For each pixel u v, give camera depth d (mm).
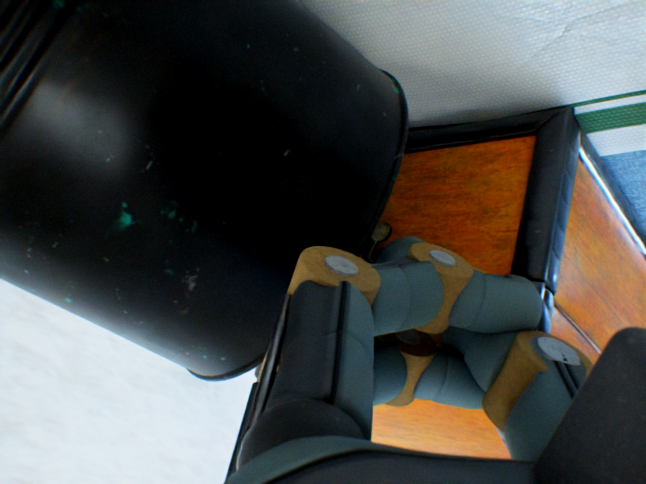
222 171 139
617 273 227
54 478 344
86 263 143
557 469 67
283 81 145
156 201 136
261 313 155
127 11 127
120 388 373
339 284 113
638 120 197
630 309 236
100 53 125
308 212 148
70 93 125
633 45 174
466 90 209
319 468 68
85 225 136
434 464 69
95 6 124
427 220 209
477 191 203
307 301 108
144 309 153
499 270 186
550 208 182
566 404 119
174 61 132
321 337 100
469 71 201
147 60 129
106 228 137
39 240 139
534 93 201
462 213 202
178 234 141
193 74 134
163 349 170
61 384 349
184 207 138
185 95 133
